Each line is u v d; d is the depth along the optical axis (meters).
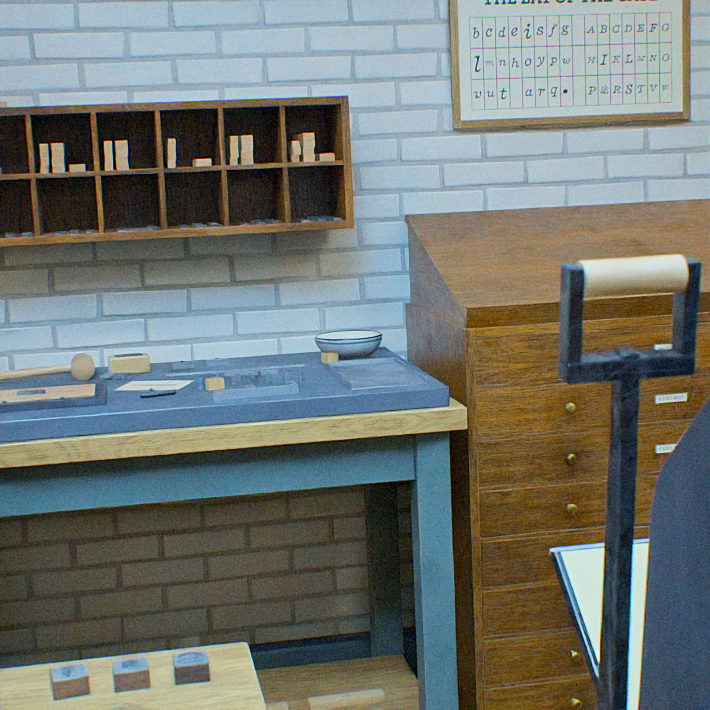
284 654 3.225
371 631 3.204
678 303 1.022
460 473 2.738
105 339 3.054
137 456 2.423
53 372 2.828
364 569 3.254
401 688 2.961
